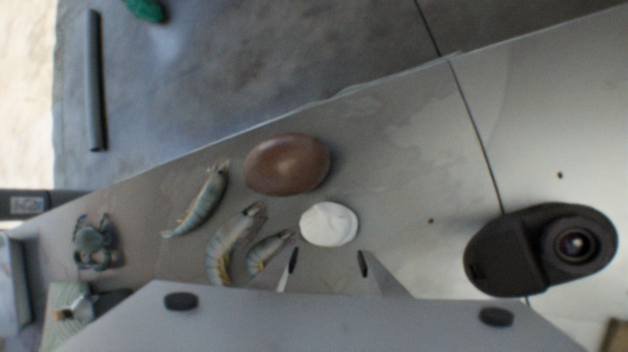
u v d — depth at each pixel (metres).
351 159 0.306
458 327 0.056
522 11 1.003
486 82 0.259
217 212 0.372
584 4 0.919
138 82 1.858
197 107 1.610
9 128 2.836
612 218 0.214
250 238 0.350
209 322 0.053
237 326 0.053
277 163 0.270
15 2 3.153
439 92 0.276
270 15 1.458
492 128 0.256
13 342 0.638
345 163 0.309
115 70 1.992
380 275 0.143
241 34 1.525
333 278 0.306
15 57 2.954
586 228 0.137
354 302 0.066
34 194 1.567
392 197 0.288
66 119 2.251
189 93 1.645
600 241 0.134
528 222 0.163
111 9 2.118
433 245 0.270
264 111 1.427
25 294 0.588
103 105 2.016
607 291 0.211
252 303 0.063
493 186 0.253
